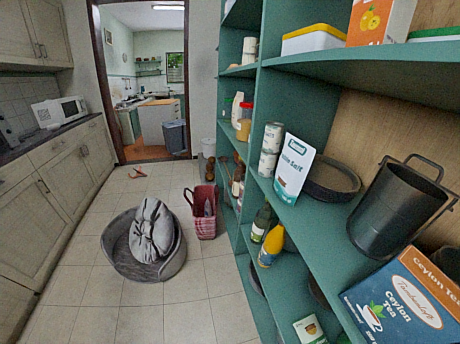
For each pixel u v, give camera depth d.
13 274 0.418
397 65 0.101
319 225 0.331
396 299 0.106
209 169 1.761
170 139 2.192
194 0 1.163
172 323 0.646
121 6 1.801
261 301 0.696
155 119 2.449
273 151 0.443
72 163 1.057
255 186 0.626
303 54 0.216
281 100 0.447
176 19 2.738
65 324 0.483
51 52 0.824
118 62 2.655
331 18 0.315
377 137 0.372
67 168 0.990
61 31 0.866
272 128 0.408
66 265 0.764
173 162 2.209
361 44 0.157
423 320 0.076
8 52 0.488
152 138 2.638
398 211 0.189
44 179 0.735
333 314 0.383
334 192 0.361
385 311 0.114
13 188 0.504
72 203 1.017
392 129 0.321
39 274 0.564
